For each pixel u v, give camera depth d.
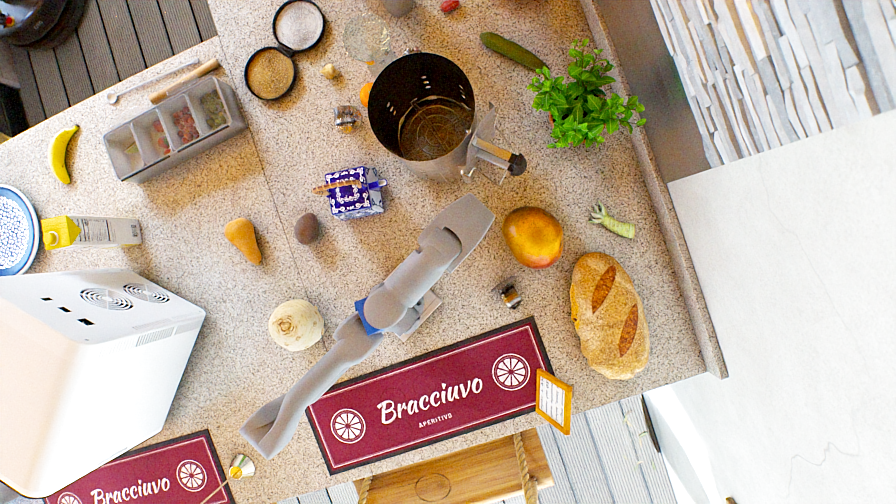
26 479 0.817
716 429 1.197
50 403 0.802
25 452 0.813
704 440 1.332
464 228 0.780
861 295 0.522
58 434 0.820
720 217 0.810
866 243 0.489
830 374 0.631
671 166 0.921
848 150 0.471
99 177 1.203
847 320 0.561
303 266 1.158
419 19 1.098
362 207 1.041
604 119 0.925
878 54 0.365
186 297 1.194
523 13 1.073
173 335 1.049
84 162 1.206
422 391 1.139
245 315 1.180
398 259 1.133
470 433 1.137
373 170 1.085
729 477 1.209
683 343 1.075
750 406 0.939
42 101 2.233
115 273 1.132
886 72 0.364
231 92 1.136
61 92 2.209
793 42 0.462
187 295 1.194
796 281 0.646
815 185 0.542
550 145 0.863
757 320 0.798
